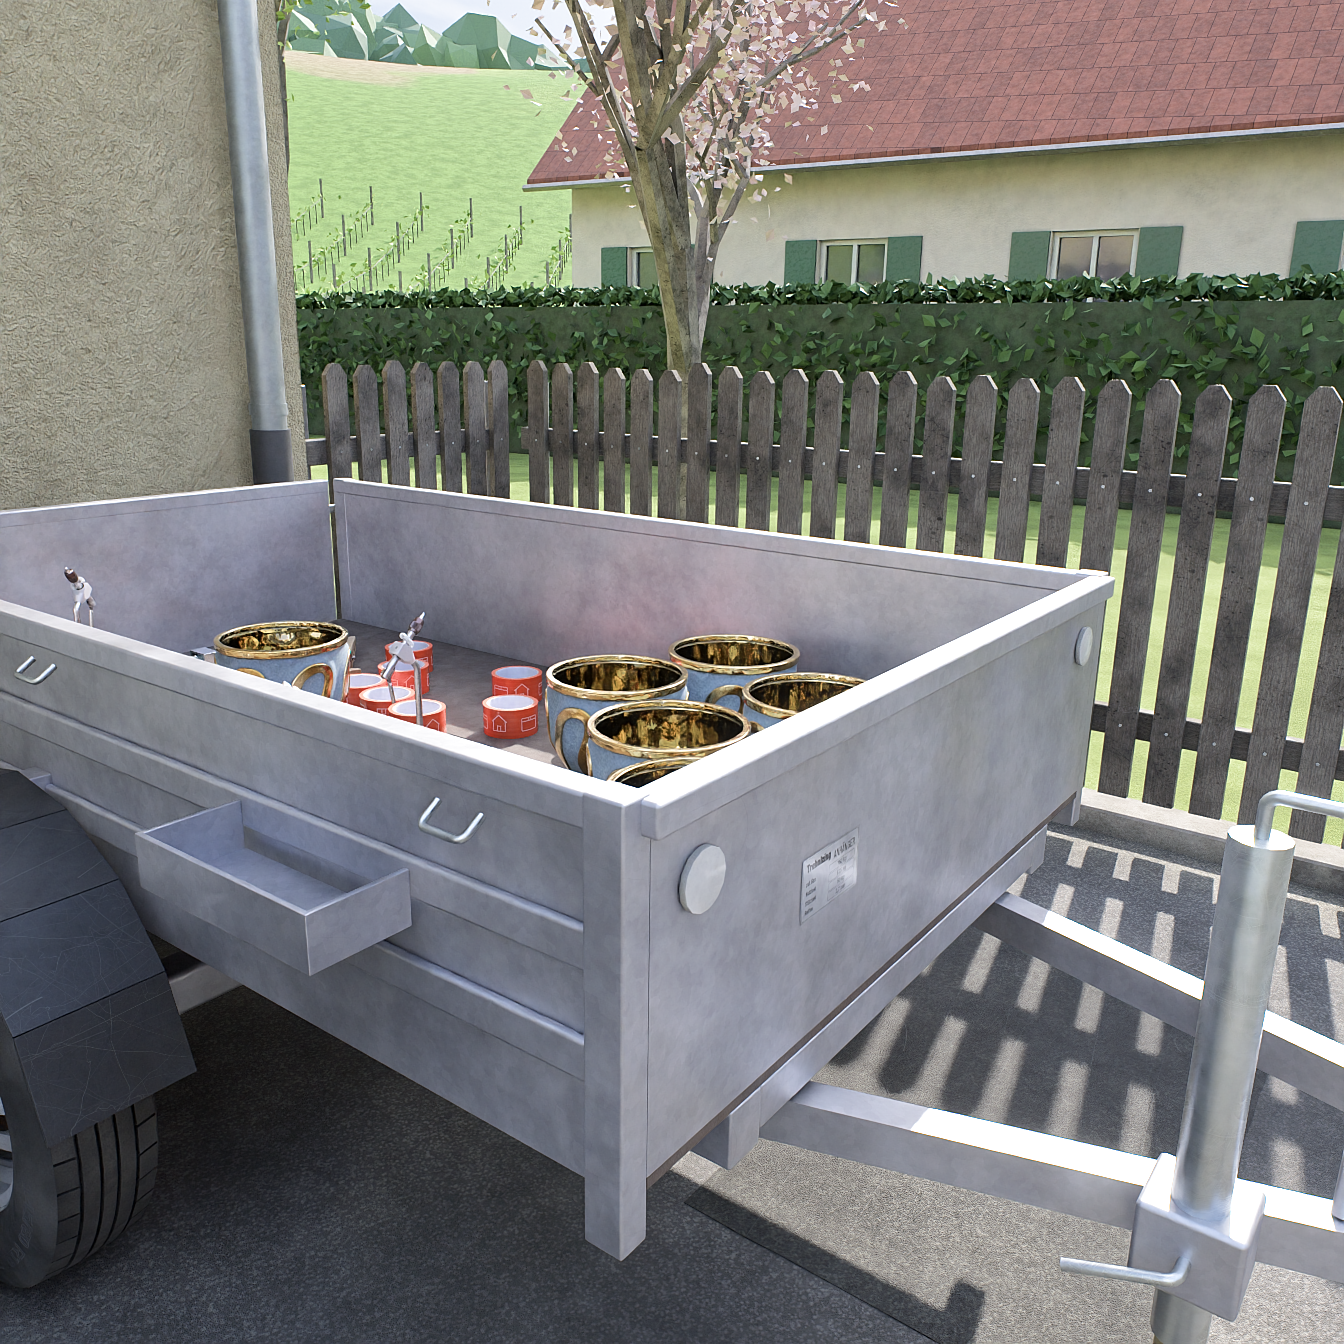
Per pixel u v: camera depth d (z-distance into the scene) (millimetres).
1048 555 2770
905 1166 1109
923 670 1164
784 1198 1602
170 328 2749
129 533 2297
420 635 2590
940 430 2867
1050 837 2802
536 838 912
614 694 1596
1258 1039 926
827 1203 1594
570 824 847
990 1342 1375
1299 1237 992
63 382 2572
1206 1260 963
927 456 2902
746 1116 1045
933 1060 1917
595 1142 902
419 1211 1569
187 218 2734
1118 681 2732
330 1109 1773
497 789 887
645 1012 877
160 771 1232
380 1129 1730
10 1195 1336
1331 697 2467
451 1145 1698
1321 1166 1682
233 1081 1838
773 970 1038
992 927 1561
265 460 2897
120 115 2569
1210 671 2603
